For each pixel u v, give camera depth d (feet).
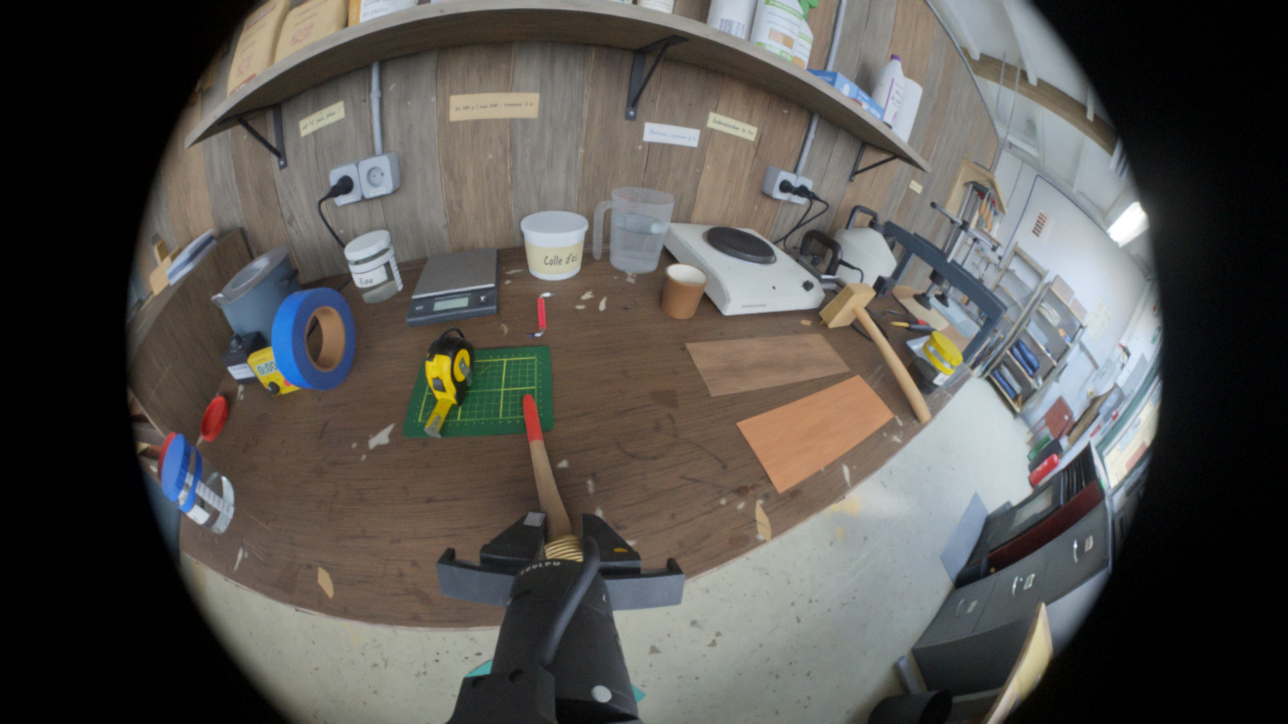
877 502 3.796
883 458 1.089
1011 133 3.087
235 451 0.445
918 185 2.842
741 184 2.264
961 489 3.897
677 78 1.528
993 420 5.753
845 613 2.477
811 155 2.210
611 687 0.195
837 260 1.926
